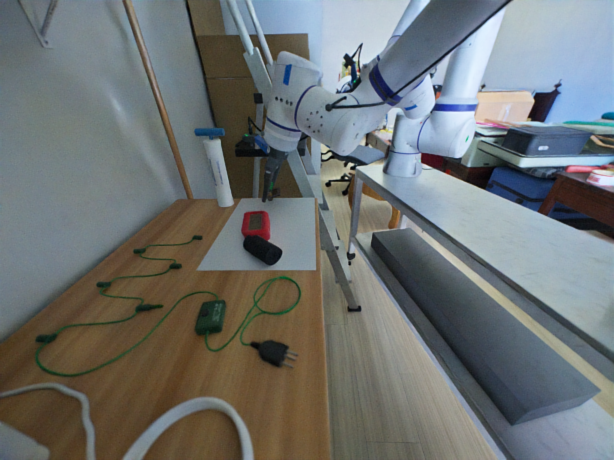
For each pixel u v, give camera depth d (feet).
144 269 1.777
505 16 12.833
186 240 2.108
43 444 0.911
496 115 7.679
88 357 1.199
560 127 4.917
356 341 3.822
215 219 2.439
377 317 4.211
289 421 0.952
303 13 4.591
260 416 0.969
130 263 1.842
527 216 2.677
